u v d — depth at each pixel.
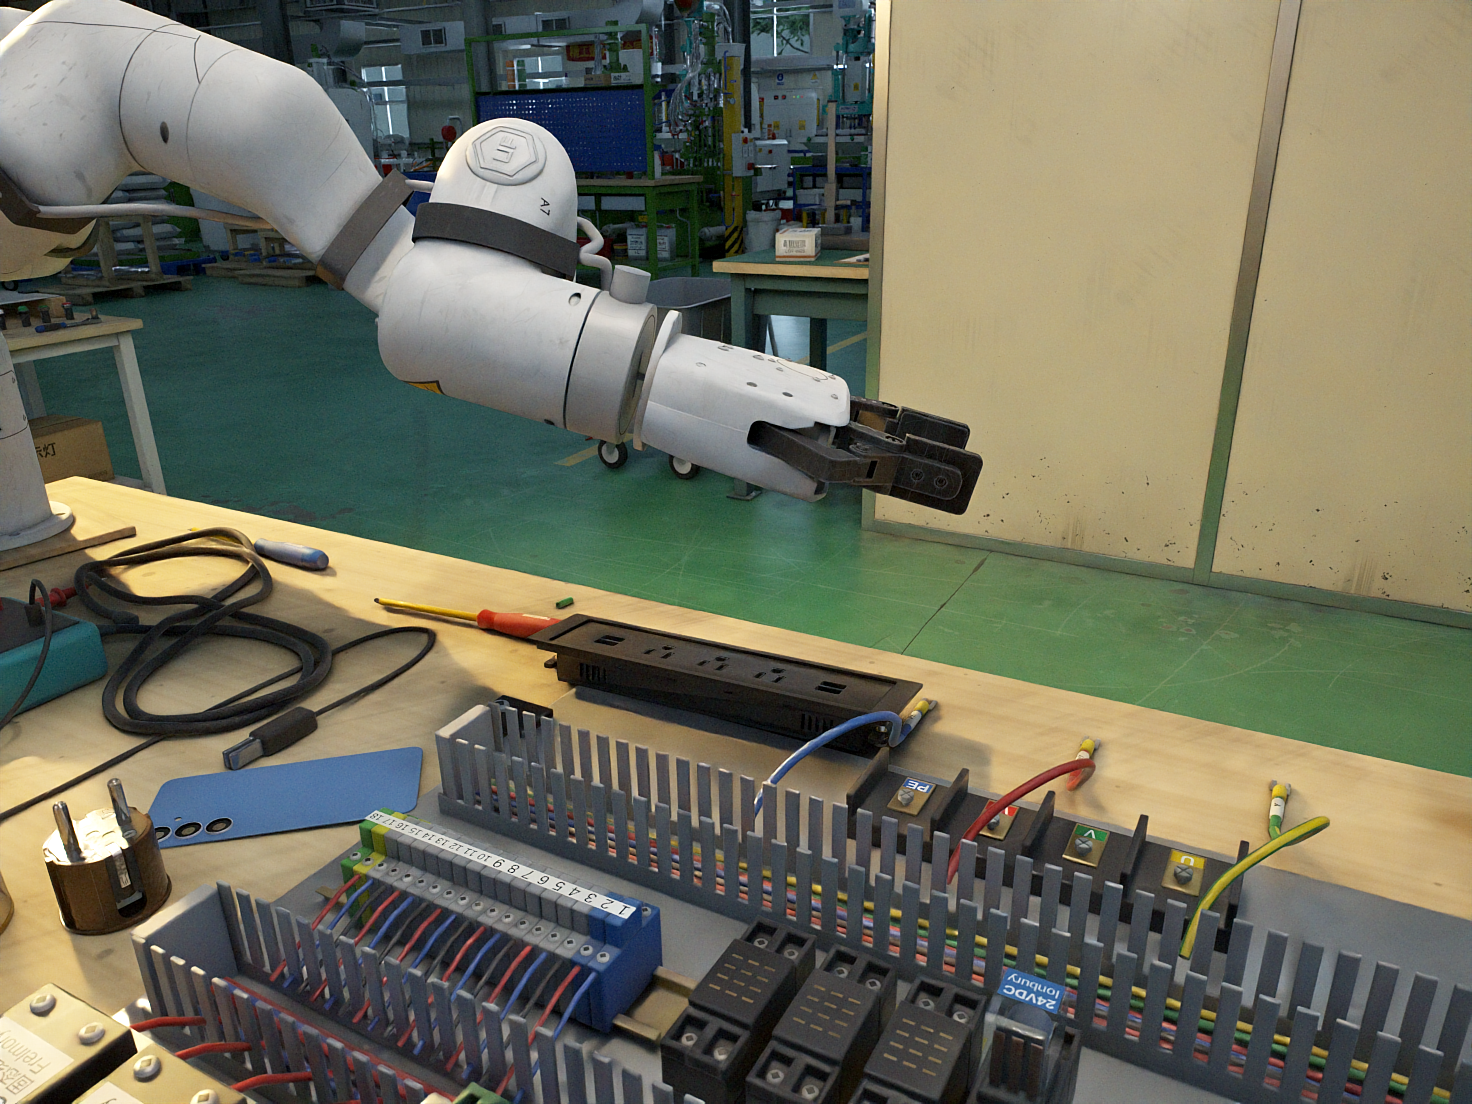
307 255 0.631
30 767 0.633
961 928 0.432
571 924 0.437
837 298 3.306
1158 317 2.724
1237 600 2.794
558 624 0.733
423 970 0.469
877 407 0.591
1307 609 2.734
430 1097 0.277
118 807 0.507
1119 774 0.603
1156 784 0.593
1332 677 2.401
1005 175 2.790
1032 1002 0.347
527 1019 0.441
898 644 2.598
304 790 0.600
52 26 0.584
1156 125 2.584
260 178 0.594
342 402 5.093
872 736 0.618
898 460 0.528
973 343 2.978
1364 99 2.370
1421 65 2.303
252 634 0.786
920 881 0.484
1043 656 2.524
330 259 0.631
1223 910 0.474
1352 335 2.530
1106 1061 0.416
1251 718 2.244
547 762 0.579
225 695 0.711
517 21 20.154
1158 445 2.827
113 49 0.585
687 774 0.531
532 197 0.560
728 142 9.767
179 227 13.310
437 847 0.472
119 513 1.064
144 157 0.608
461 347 0.536
